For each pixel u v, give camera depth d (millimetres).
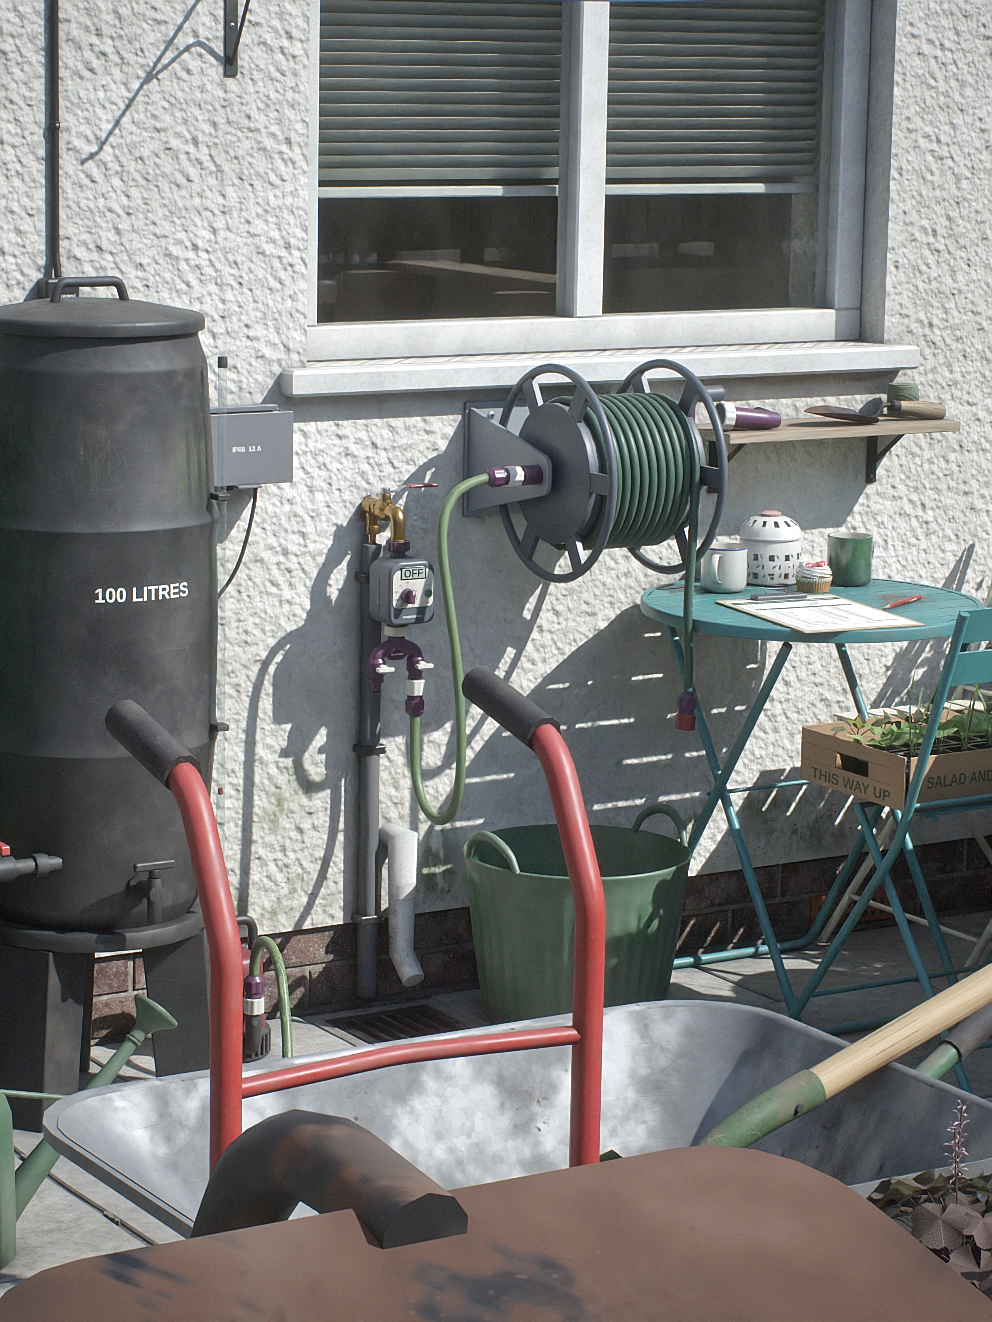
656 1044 3867
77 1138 3439
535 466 5734
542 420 5772
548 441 5761
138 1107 3541
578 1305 391
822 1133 3702
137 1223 4892
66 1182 5059
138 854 5247
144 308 5199
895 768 5543
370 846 5924
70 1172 5104
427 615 5765
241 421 5593
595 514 5702
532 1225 402
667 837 5997
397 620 5735
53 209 5447
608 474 5610
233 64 5579
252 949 5590
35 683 5171
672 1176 416
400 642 5789
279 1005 5462
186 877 5330
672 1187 414
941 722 5760
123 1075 5577
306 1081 2663
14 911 5284
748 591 6097
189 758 2641
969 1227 3105
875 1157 3625
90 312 5140
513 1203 405
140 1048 5725
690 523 5767
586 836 2777
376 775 5907
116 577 5143
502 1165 3735
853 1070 3640
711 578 6034
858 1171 3636
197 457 5221
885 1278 408
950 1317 404
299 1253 388
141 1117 3539
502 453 5837
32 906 5259
